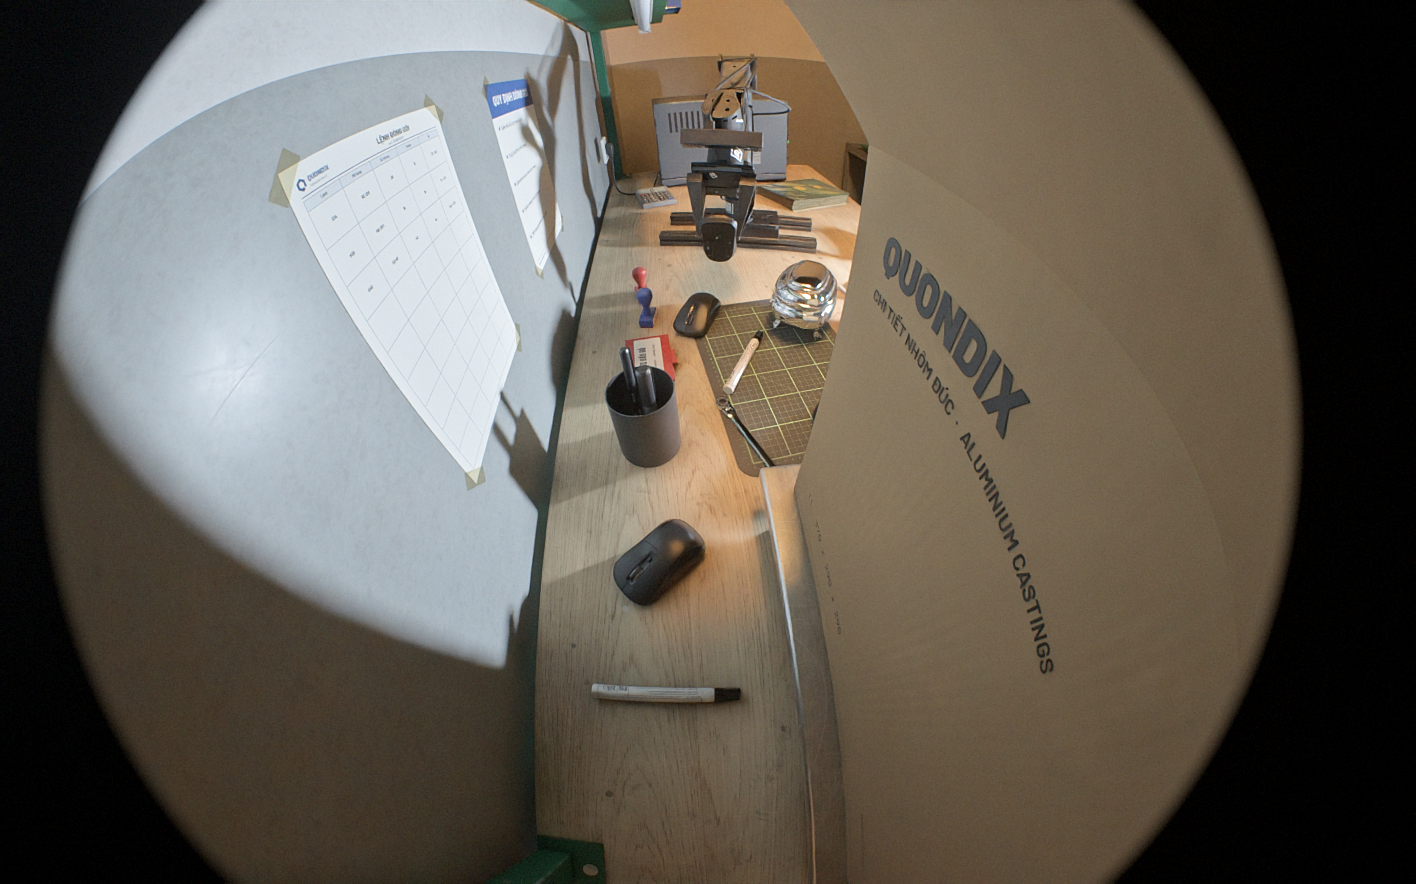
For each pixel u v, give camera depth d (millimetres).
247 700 67
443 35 203
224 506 88
